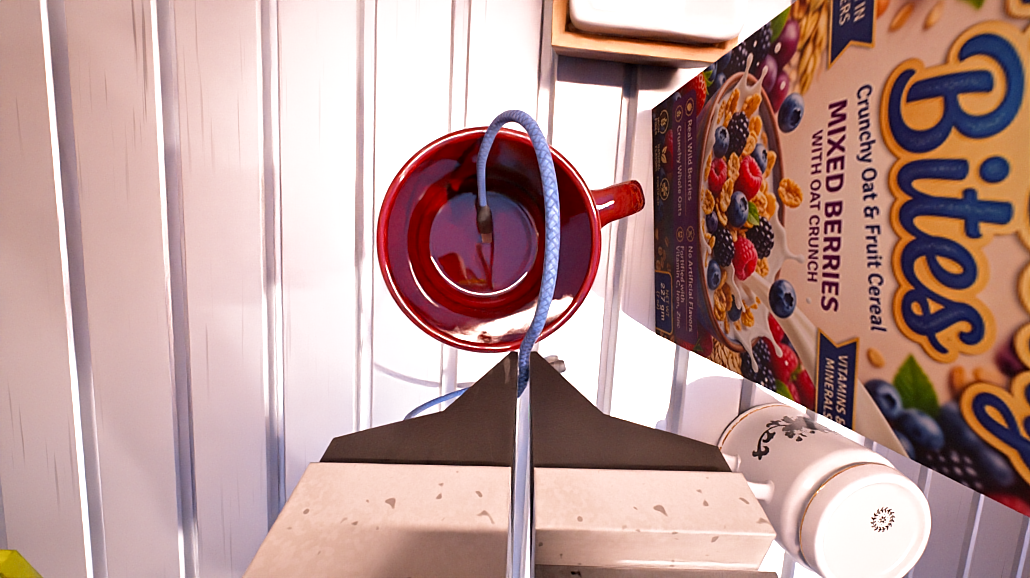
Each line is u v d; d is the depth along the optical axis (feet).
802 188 0.438
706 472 0.229
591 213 0.467
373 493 0.217
